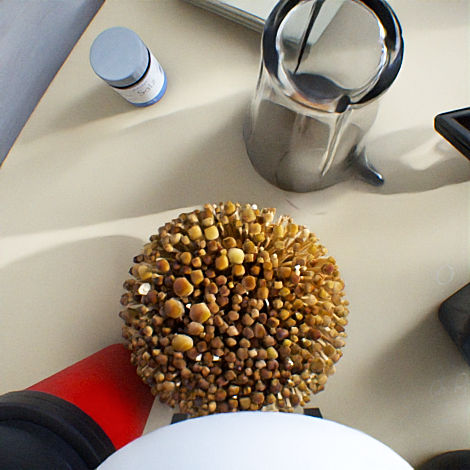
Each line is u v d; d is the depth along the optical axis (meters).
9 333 0.357
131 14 0.332
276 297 0.220
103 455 0.188
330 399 0.332
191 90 0.331
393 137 0.317
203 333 0.210
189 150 0.333
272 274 0.218
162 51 0.331
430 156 0.315
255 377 0.209
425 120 0.314
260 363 0.208
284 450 0.061
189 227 0.235
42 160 0.346
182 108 0.332
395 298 0.323
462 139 0.230
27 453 0.174
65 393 0.215
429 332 0.321
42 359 0.355
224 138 0.330
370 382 0.328
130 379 0.278
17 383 0.359
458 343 0.250
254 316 0.206
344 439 0.067
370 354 0.327
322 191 0.324
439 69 0.310
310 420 0.073
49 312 0.352
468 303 0.278
